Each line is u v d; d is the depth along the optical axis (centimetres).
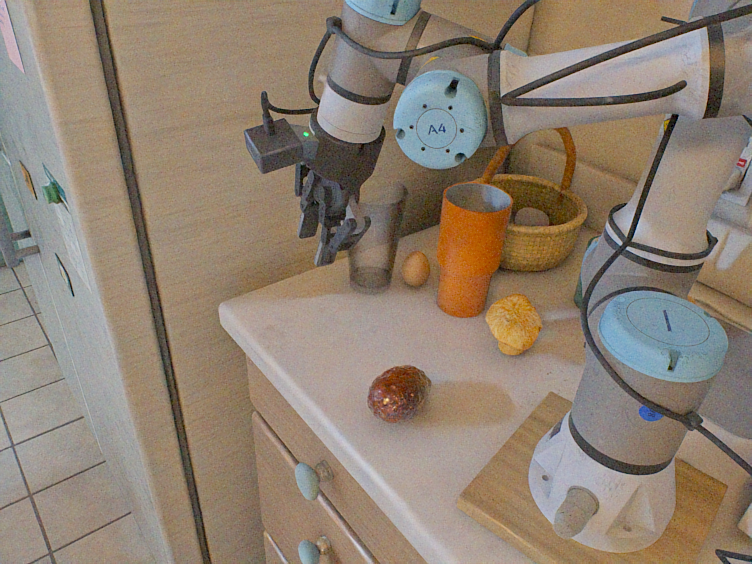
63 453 172.4
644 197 48.1
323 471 73.2
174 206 77.0
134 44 64.8
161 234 77.8
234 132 77.1
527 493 57.1
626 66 37.7
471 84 39.9
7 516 155.5
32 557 146.8
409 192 102.6
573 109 39.5
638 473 49.4
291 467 85.8
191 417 97.0
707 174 47.8
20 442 175.0
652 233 51.5
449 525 56.0
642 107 38.6
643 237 51.9
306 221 69.7
